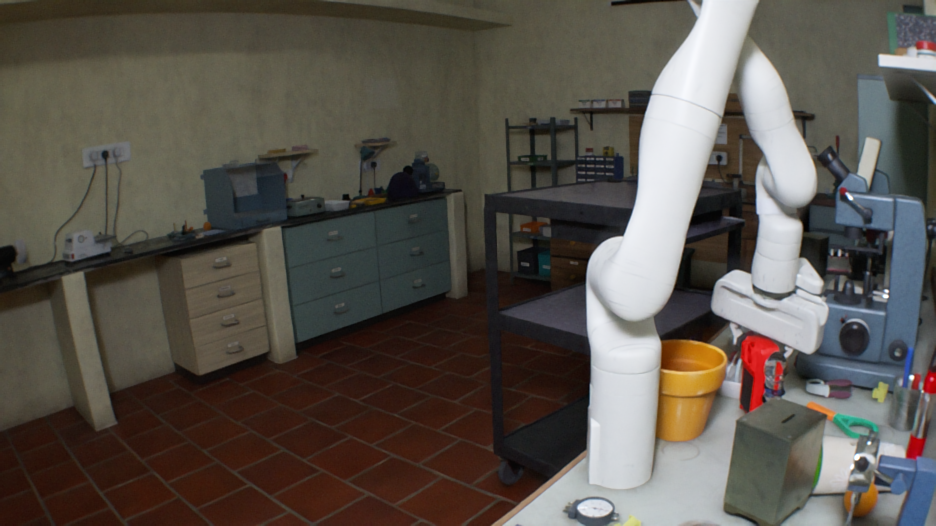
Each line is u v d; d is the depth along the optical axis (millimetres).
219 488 2205
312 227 3613
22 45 2344
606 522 730
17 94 2390
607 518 728
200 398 3032
